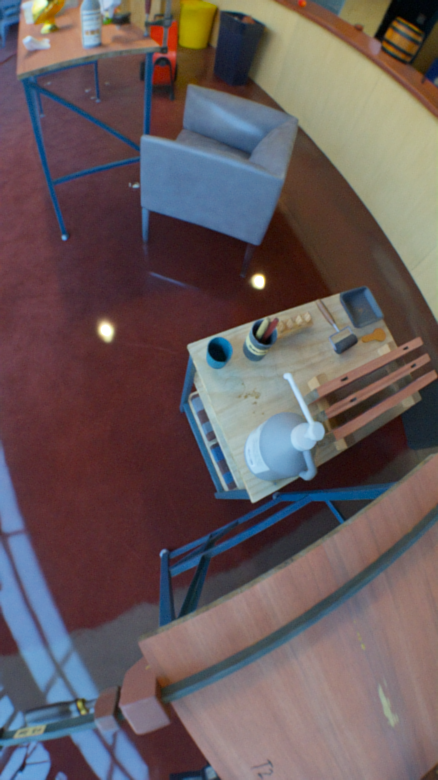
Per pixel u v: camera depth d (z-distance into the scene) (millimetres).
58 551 1316
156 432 1553
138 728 320
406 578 504
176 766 1088
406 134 1663
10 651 1117
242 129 1450
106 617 1278
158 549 1412
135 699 340
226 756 365
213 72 2670
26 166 1855
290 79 2307
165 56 1834
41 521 1335
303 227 2110
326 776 368
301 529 1559
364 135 1993
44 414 1466
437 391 1502
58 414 1481
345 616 468
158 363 1645
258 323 891
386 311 2054
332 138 2299
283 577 470
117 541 1386
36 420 1450
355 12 2955
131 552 1385
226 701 398
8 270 1619
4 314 1549
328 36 1661
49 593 1252
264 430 734
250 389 941
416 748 400
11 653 1115
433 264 1989
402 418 1823
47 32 855
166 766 1079
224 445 1150
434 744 405
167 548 1421
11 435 1405
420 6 3768
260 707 402
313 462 667
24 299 1594
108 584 1323
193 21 2474
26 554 1277
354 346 1057
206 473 1547
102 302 1675
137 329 1672
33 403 1468
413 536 495
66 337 1587
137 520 1429
